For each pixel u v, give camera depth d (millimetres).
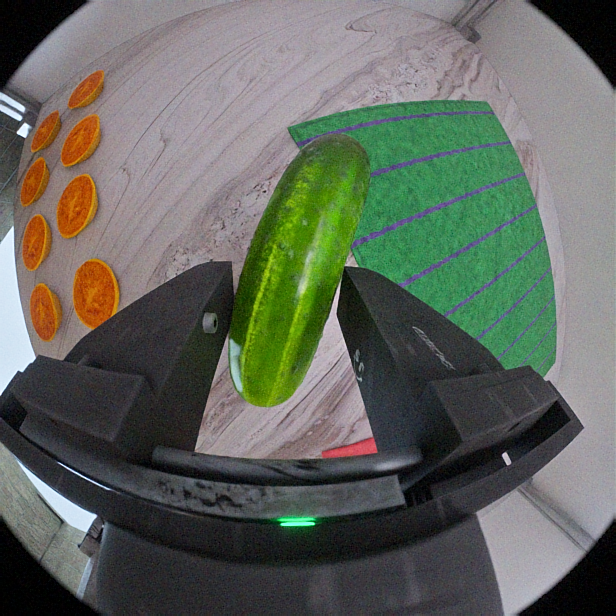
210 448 252
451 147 237
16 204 153
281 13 175
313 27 188
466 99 233
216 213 220
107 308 191
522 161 261
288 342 82
